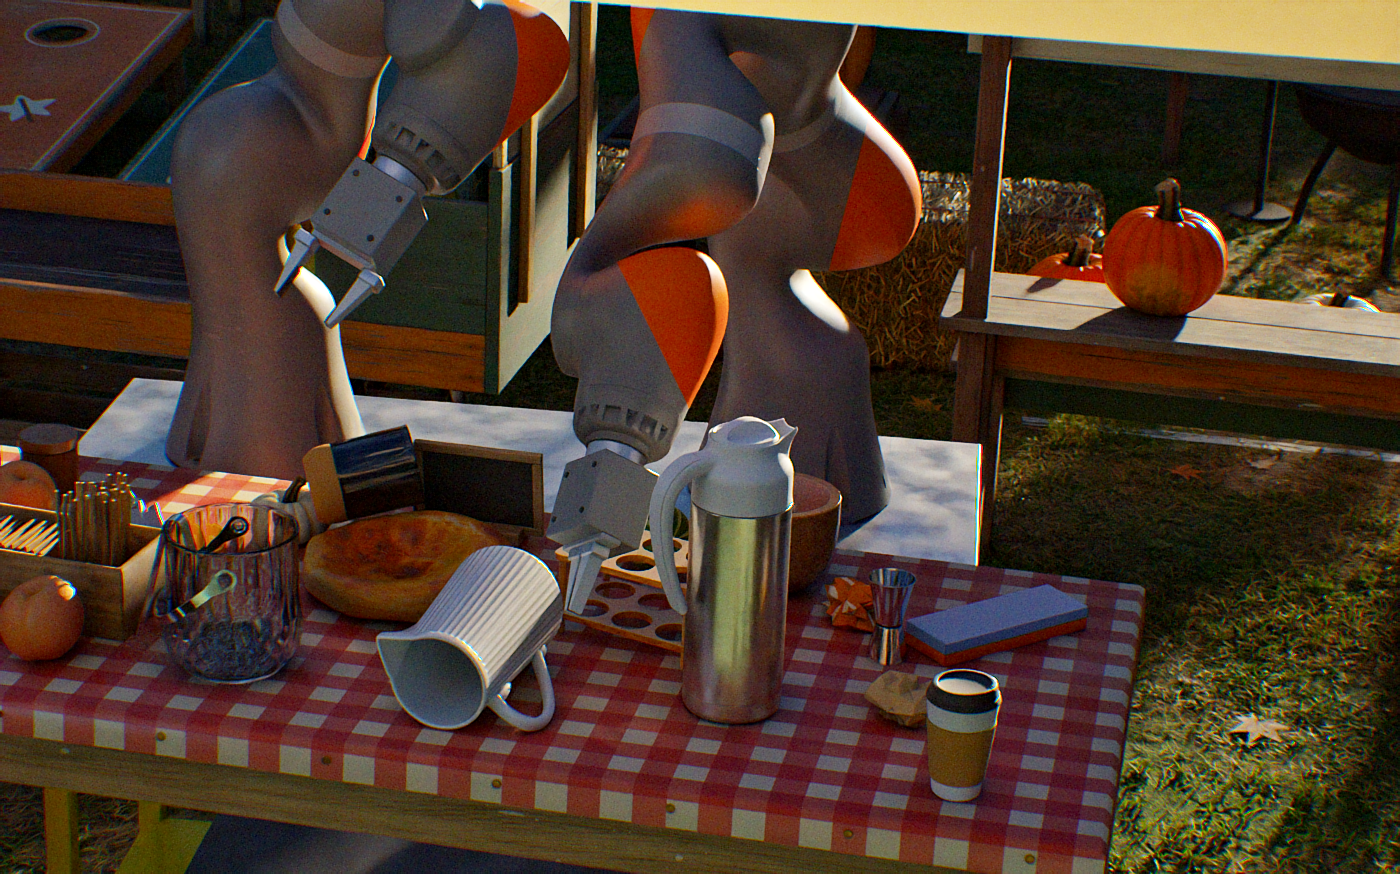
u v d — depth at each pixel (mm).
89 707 2586
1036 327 4631
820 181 3046
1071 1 1039
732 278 3193
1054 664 2759
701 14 2771
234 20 9151
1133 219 4685
